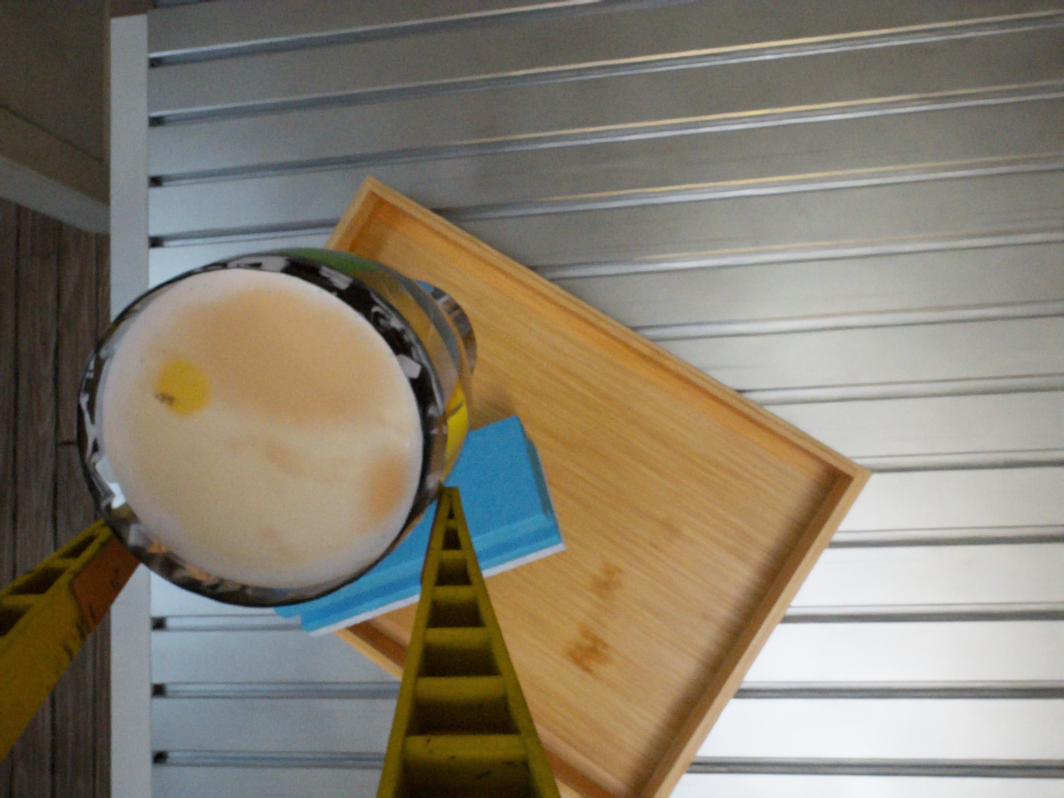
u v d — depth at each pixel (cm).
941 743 42.4
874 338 44.4
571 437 45.6
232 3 51.9
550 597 45.1
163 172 51.7
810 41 46.3
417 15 49.9
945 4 45.2
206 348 17.2
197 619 50.3
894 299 44.4
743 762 44.9
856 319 45.8
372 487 17.7
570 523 45.3
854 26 45.9
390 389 17.2
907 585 43.2
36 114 108.5
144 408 17.4
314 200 50.0
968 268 44.0
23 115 106.0
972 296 43.8
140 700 49.5
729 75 46.7
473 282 47.2
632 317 46.5
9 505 133.5
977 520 42.9
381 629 46.4
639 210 46.9
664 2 48.8
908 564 43.3
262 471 17.7
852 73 45.7
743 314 45.6
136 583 50.1
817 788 43.1
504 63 48.8
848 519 43.9
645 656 44.1
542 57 48.5
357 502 17.8
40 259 136.2
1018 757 41.8
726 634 43.6
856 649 43.3
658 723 43.8
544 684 44.8
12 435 134.4
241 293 16.9
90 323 133.9
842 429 44.3
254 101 51.1
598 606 44.7
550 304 46.4
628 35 47.8
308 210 50.0
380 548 17.9
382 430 17.4
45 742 129.4
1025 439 42.9
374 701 47.0
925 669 42.7
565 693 44.6
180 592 49.3
